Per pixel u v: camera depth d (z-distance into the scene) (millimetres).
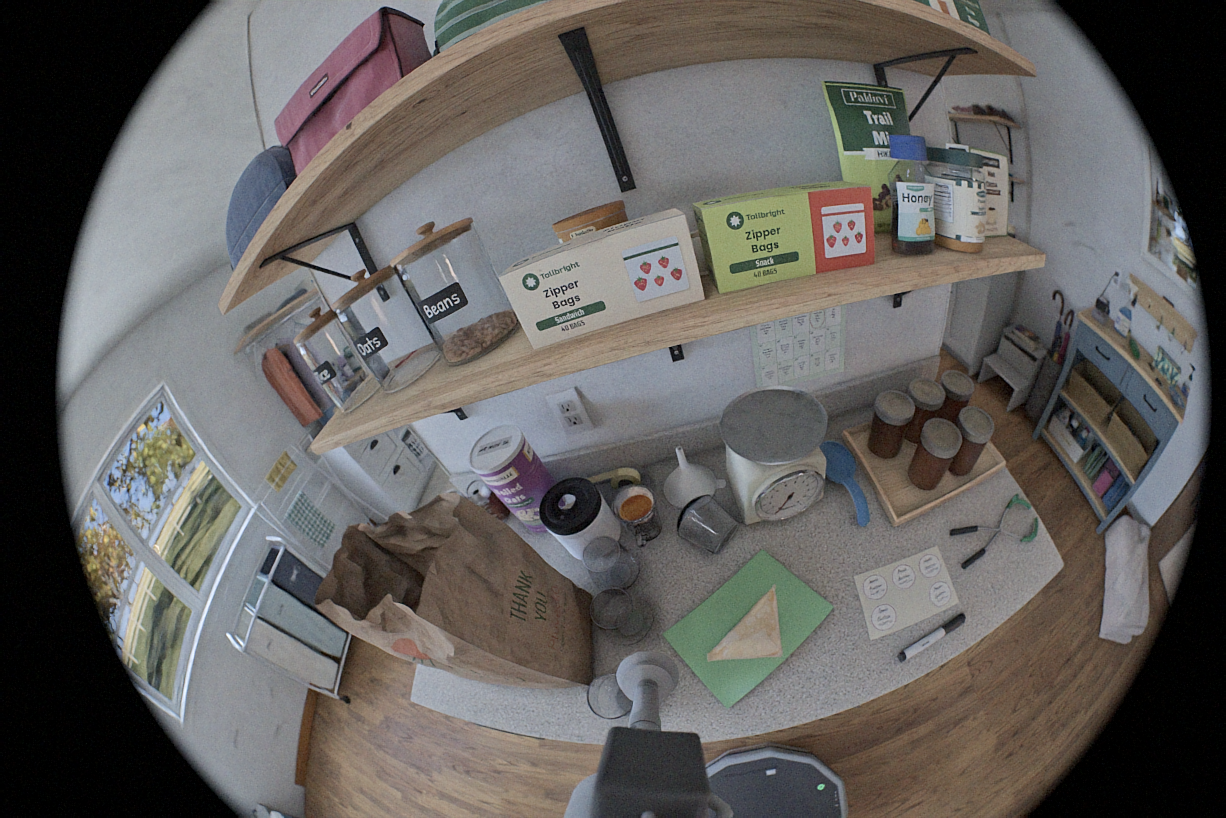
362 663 1174
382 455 2002
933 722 435
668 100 365
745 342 617
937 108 287
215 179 380
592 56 227
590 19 152
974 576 306
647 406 706
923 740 399
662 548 599
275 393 1517
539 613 363
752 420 544
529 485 627
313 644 968
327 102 174
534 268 307
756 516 563
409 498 2143
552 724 359
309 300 1892
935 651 259
